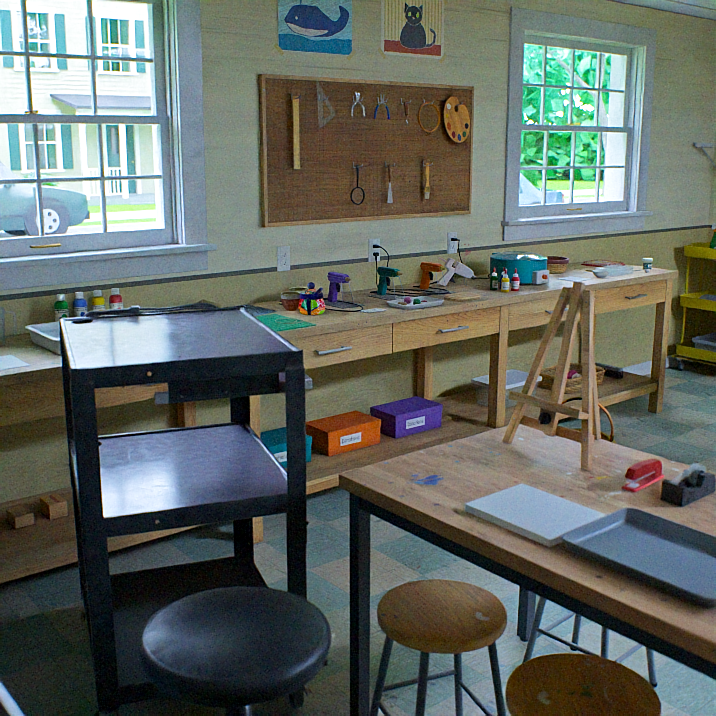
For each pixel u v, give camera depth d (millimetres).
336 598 3149
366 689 2421
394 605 2188
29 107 3384
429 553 3499
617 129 5638
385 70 4321
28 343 3245
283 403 4295
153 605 2707
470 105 4686
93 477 2125
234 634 1616
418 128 4487
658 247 6077
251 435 2813
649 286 5028
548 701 1800
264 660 1555
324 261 4297
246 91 3862
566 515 1985
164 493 2341
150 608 2689
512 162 4978
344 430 4032
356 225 4381
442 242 4771
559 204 5406
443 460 2388
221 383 2243
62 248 3526
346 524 3770
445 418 4565
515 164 4996
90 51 3494
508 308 4294
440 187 4655
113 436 2782
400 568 3375
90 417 2092
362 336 3743
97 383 2085
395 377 4731
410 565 3399
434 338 4014
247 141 3911
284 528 3729
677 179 6080
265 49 3883
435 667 2726
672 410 5385
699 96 6076
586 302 2345
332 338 3643
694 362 6585
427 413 4350
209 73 3736
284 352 2234
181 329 2527
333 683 2644
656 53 5679
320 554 3491
